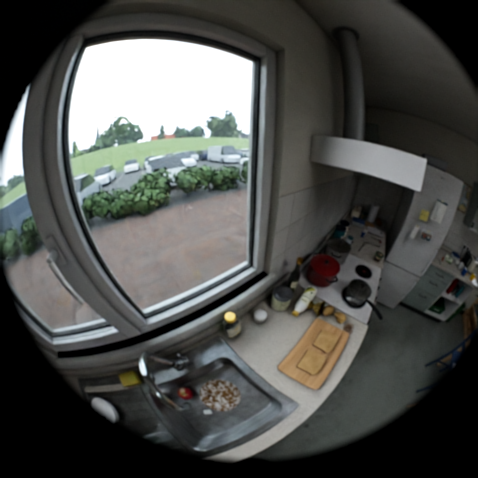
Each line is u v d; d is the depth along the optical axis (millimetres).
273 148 450
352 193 1658
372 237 1232
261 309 603
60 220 109
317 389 222
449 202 483
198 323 407
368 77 658
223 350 429
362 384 359
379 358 548
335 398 332
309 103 446
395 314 968
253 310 647
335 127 676
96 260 198
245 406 220
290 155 466
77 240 146
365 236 1267
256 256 607
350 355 335
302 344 443
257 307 665
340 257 865
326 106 542
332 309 572
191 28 129
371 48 298
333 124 647
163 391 194
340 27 242
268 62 300
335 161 480
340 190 1091
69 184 128
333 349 385
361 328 453
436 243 634
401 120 988
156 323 337
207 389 289
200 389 279
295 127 436
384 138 1291
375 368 461
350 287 645
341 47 349
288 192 530
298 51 306
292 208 587
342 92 645
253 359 398
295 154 484
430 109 454
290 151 459
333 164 490
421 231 793
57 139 68
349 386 404
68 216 125
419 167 241
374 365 501
